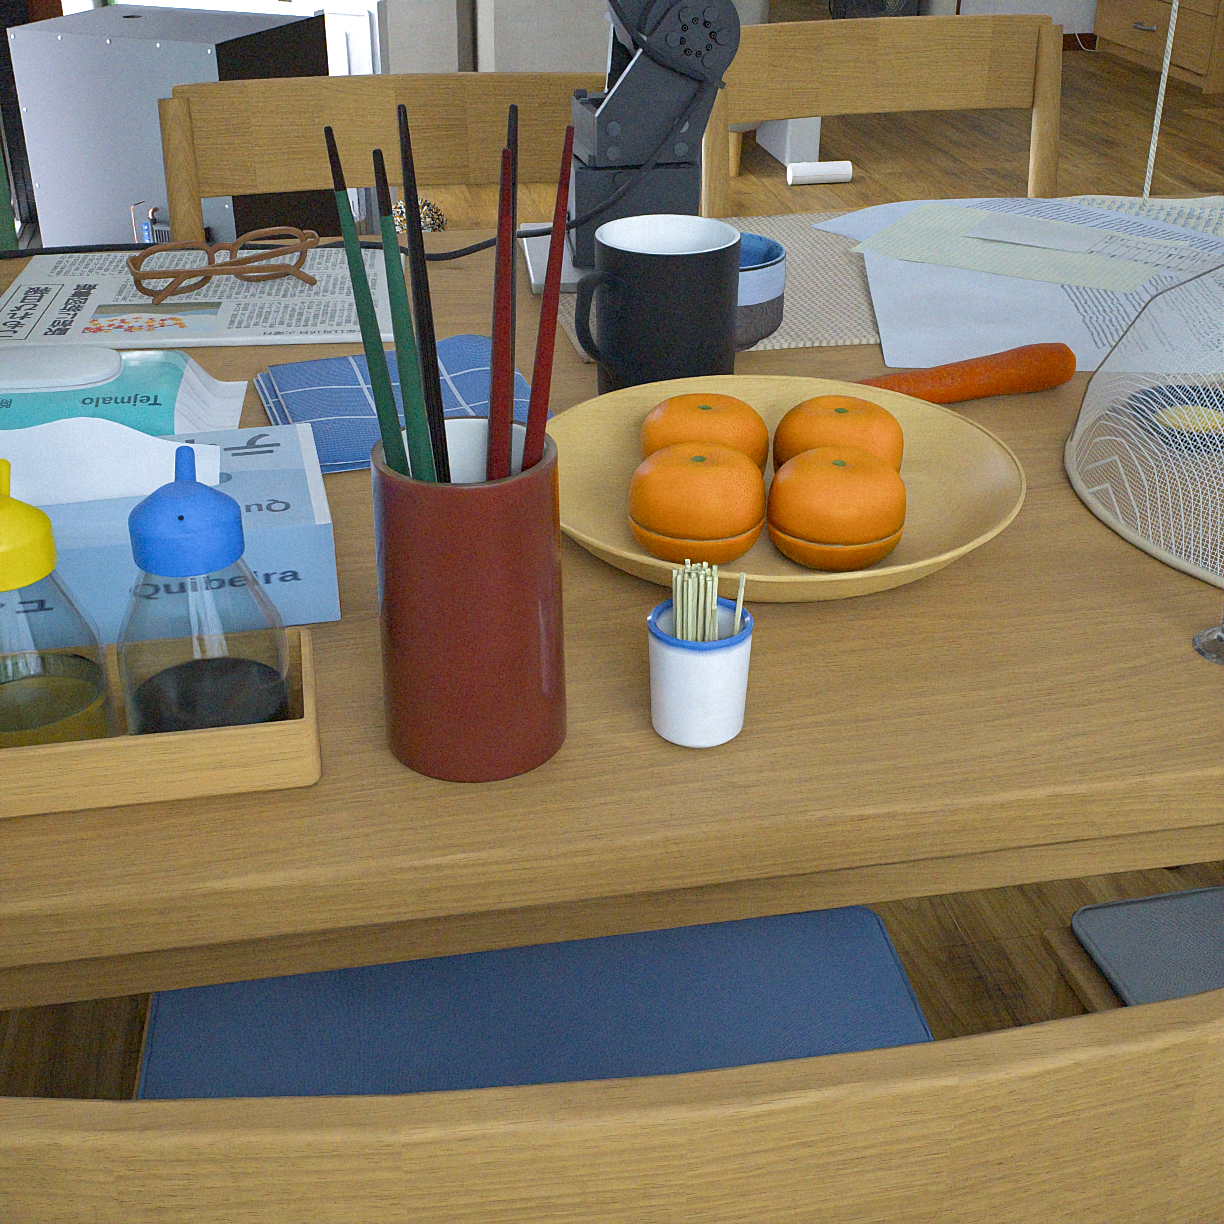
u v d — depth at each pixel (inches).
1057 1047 14.57
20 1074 56.53
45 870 21.93
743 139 184.94
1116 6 226.53
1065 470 33.75
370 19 128.28
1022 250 47.38
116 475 28.19
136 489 28.24
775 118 66.48
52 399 32.53
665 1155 14.07
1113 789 23.85
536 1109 13.92
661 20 42.26
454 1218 14.18
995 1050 14.54
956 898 65.05
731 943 36.37
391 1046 33.30
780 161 174.83
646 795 23.48
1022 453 34.54
